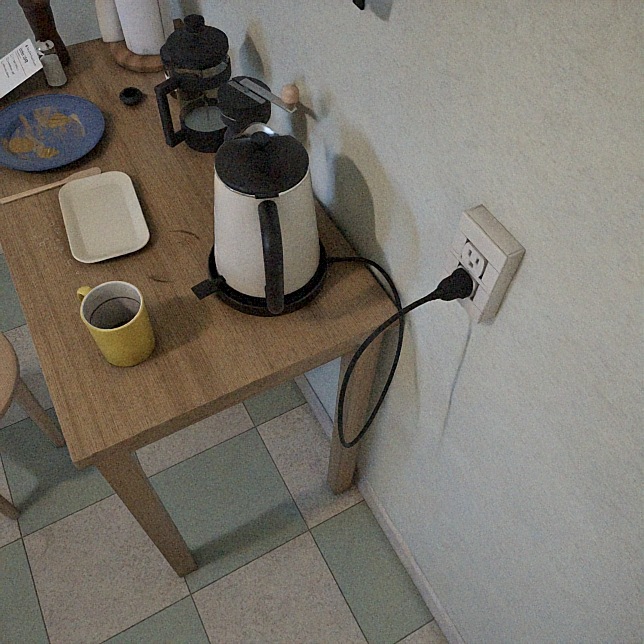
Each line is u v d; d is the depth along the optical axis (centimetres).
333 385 140.4
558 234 54.9
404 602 138.6
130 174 104.2
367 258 95.1
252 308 86.5
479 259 62.7
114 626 134.2
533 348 65.1
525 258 60.4
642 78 41.7
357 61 74.8
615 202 47.8
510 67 52.3
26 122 110.4
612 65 43.4
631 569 64.7
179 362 83.3
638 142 43.9
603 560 68.8
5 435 158.9
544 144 52.2
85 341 84.8
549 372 64.2
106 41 123.9
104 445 76.2
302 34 85.3
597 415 59.9
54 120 110.5
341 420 74.8
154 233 96.7
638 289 49.1
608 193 48.1
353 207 92.4
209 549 144.1
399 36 65.0
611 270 50.9
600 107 45.7
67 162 102.7
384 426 119.2
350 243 98.9
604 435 60.1
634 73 42.1
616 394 56.3
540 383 66.4
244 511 149.4
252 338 85.9
